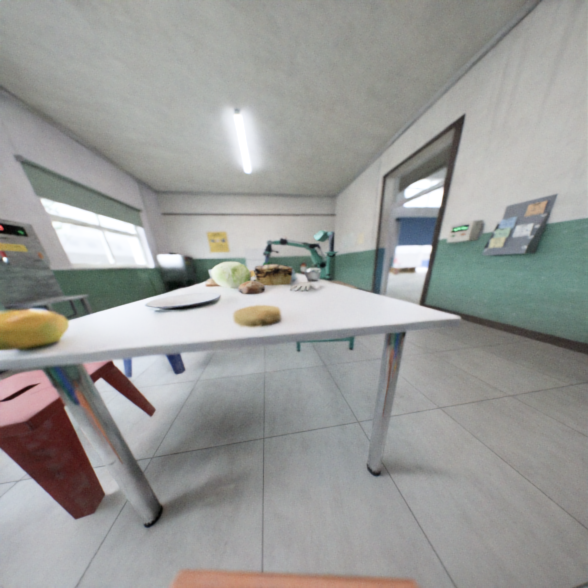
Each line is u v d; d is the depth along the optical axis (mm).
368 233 3206
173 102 1765
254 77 1557
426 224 11064
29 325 211
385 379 398
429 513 430
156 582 348
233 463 553
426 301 2163
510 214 1355
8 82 1528
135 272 2955
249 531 411
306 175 3317
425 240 11322
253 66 1470
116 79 1534
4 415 392
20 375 544
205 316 353
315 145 2482
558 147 1114
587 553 365
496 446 577
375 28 1257
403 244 11157
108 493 490
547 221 1186
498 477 495
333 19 1203
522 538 387
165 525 425
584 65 1001
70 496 428
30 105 1735
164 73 1500
